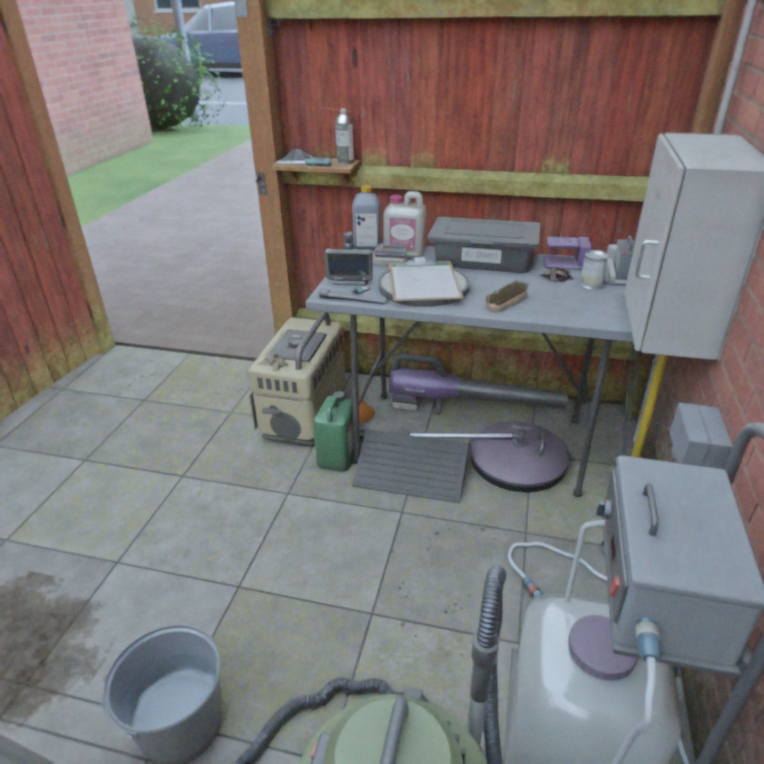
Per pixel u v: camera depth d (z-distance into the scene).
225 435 2.698
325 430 2.381
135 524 2.261
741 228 1.540
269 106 2.403
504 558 2.099
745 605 0.960
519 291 2.059
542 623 1.411
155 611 1.945
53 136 2.787
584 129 2.273
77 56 6.430
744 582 0.981
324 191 2.641
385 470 2.422
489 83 2.271
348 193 2.621
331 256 2.162
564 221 2.466
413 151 2.461
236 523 2.256
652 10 1.996
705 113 2.068
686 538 1.060
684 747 1.576
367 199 2.383
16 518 2.297
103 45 6.783
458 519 2.254
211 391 2.992
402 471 2.413
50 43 6.064
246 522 2.259
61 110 6.303
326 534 2.204
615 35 2.101
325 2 2.210
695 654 1.047
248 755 1.545
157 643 1.636
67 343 3.013
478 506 2.308
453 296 2.050
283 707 1.646
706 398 1.802
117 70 7.050
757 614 0.967
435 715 1.076
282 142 2.557
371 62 2.327
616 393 2.823
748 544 1.046
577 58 2.163
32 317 2.796
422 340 2.921
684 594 0.978
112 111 7.049
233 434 2.703
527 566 2.069
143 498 2.375
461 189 2.448
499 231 2.286
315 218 2.722
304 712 1.668
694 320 1.692
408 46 2.271
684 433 1.620
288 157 2.515
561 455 2.431
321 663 1.787
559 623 1.404
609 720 1.232
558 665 1.319
